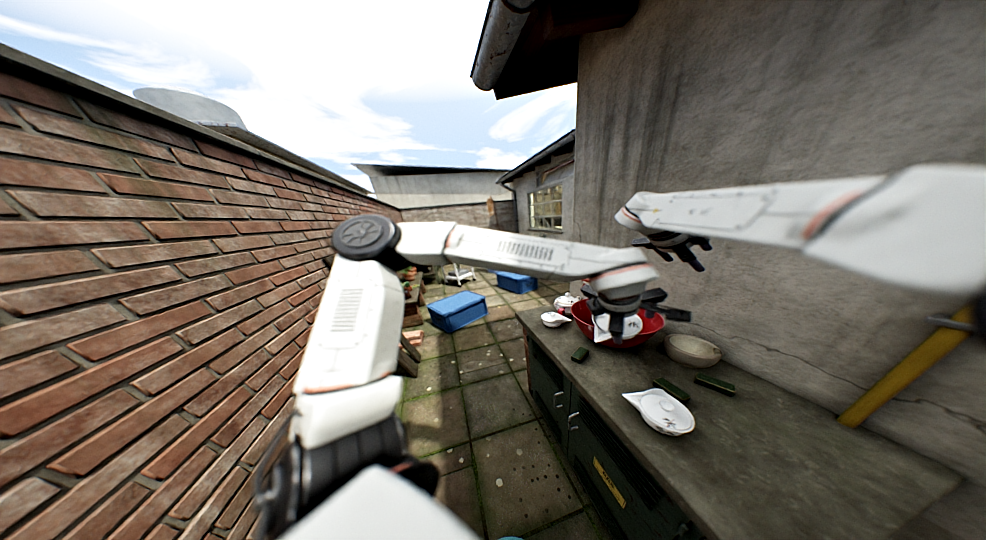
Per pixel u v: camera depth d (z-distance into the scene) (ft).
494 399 4.323
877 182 0.443
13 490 0.976
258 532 0.524
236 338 2.099
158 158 1.886
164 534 1.352
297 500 0.558
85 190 1.426
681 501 1.144
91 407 1.228
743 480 1.167
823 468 1.185
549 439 3.471
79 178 1.415
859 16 1.063
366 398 0.743
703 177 1.816
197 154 2.245
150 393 1.457
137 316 1.511
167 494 1.414
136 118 1.817
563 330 2.778
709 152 1.737
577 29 1.964
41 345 1.134
